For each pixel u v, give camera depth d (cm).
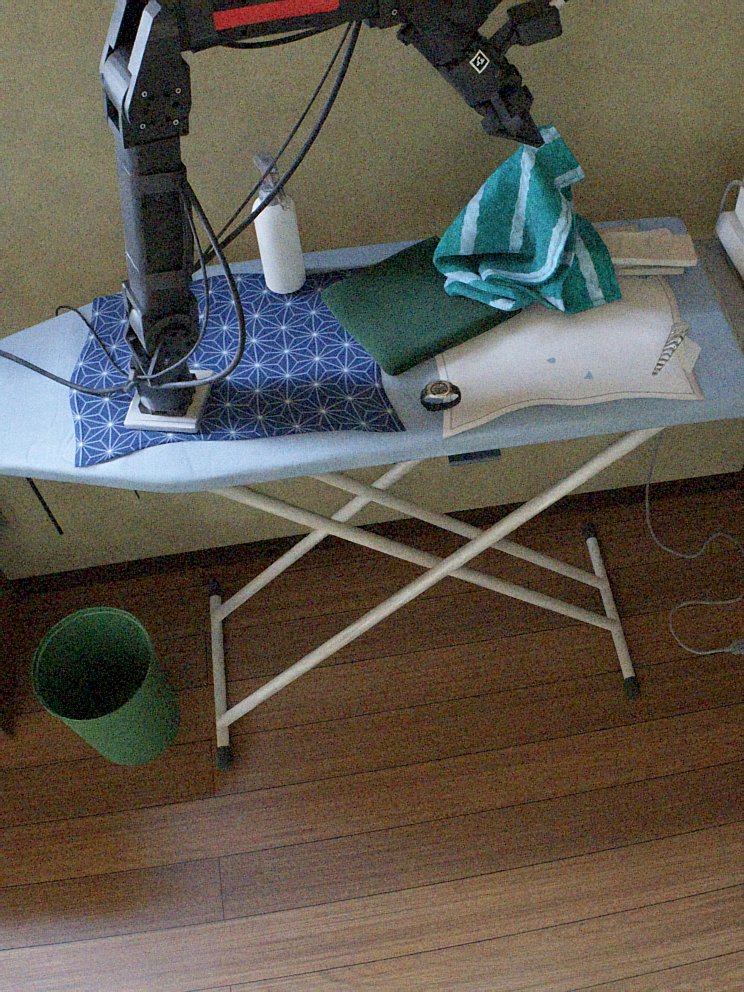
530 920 154.7
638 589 188.7
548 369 112.6
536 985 149.3
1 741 163.2
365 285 115.2
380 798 163.7
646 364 114.0
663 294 120.6
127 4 72.3
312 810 161.7
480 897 156.1
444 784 165.8
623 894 157.9
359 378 110.1
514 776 167.4
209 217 120.2
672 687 178.3
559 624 183.6
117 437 103.5
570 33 109.8
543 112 118.6
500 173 106.8
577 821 164.0
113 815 158.2
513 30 92.2
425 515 153.1
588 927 154.7
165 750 165.1
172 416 104.1
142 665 166.6
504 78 95.0
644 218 128.9
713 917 156.7
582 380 112.2
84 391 106.2
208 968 146.6
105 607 152.2
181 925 149.8
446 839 160.8
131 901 151.0
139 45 71.1
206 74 103.4
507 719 172.9
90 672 162.4
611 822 164.2
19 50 94.1
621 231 126.4
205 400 106.1
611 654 181.0
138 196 82.3
